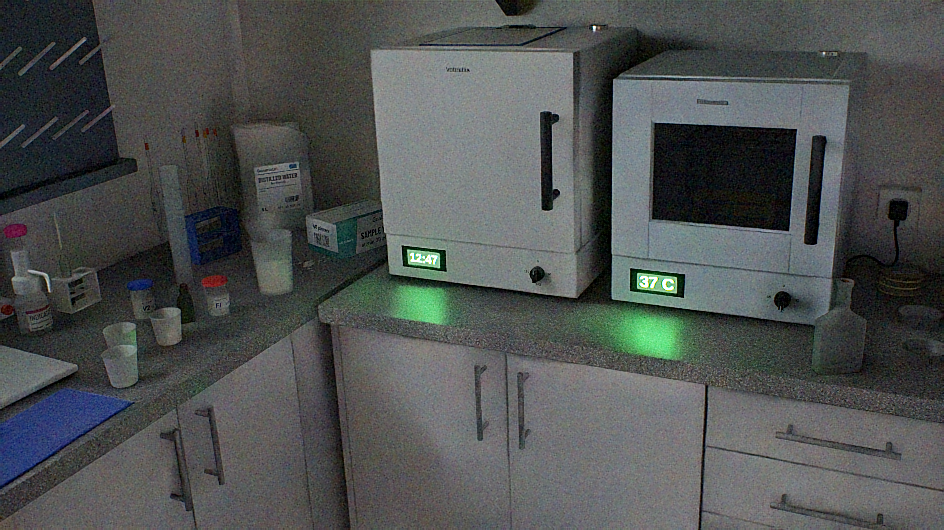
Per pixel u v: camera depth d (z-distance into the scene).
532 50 1.793
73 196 2.229
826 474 1.650
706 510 1.780
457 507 2.049
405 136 1.953
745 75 1.692
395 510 2.134
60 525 1.499
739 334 1.754
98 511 1.569
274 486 2.023
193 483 1.781
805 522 1.698
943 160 1.980
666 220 1.790
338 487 2.267
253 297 2.045
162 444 1.692
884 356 1.641
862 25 1.963
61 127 2.162
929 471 1.569
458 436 1.984
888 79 1.975
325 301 2.004
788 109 1.623
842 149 1.606
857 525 1.609
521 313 1.895
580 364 1.751
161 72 2.443
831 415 1.611
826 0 1.978
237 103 2.724
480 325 1.846
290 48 2.605
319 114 2.634
